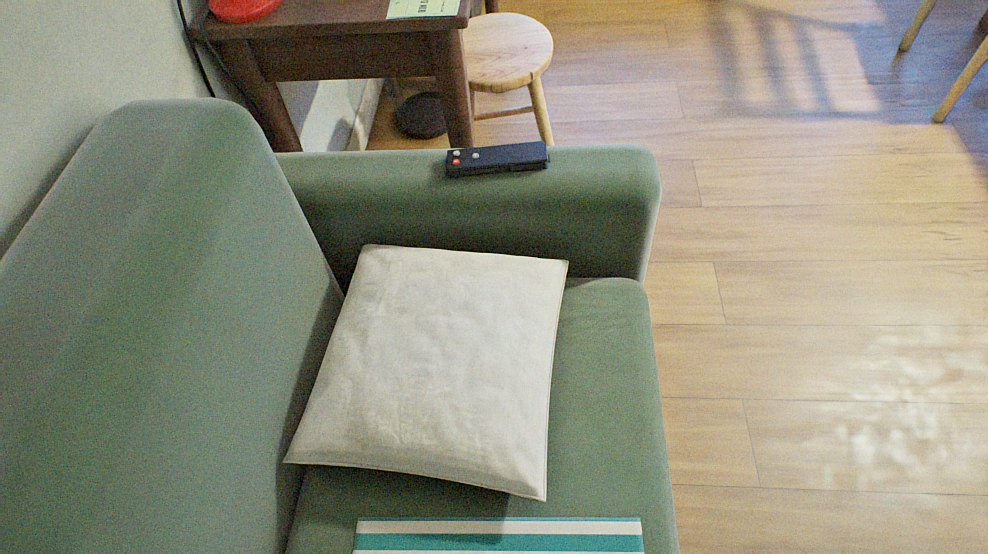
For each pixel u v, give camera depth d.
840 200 1.611
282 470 0.827
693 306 1.452
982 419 1.228
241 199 0.721
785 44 2.046
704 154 1.763
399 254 0.941
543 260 0.939
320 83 1.569
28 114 0.697
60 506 0.468
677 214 1.633
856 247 1.514
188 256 0.628
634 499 0.781
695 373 1.346
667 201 1.665
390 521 0.791
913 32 1.915
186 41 0.997
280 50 1.046
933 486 1.160
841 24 2.084
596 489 0.793
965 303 1.391
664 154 1.778
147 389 0.556
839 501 1.158
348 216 0.963
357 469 0.839
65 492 0.474
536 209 0.925
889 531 1.120
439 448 0.754
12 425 0.485
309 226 0.942
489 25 1.465
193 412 0.624
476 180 0.930
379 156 0.981
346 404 0.794
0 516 0.447
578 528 0.764
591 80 2.025
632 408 0.857
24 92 0.692
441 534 0.775
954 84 1.675
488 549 0.759
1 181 0.663
